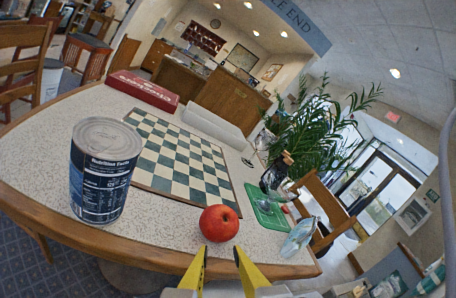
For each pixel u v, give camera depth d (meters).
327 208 0.802
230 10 2.816
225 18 3.508
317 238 0.745
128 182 0.180
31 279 0.257
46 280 0.322
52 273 0.367
